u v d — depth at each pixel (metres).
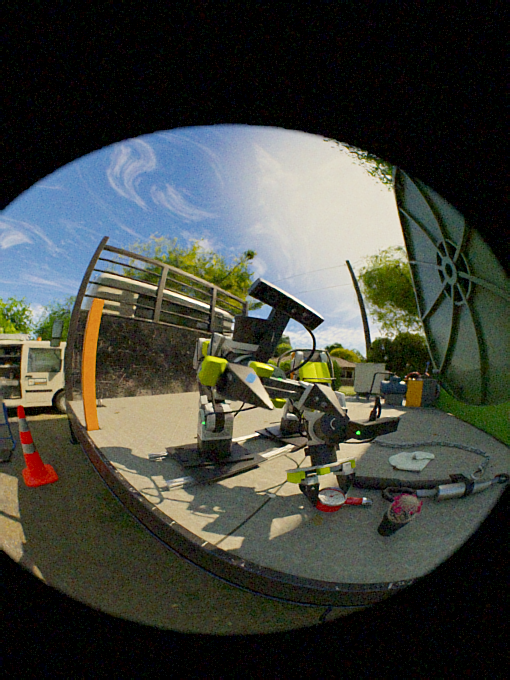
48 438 1.841
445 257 0.354
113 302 1.416
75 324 1.047
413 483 0.208
